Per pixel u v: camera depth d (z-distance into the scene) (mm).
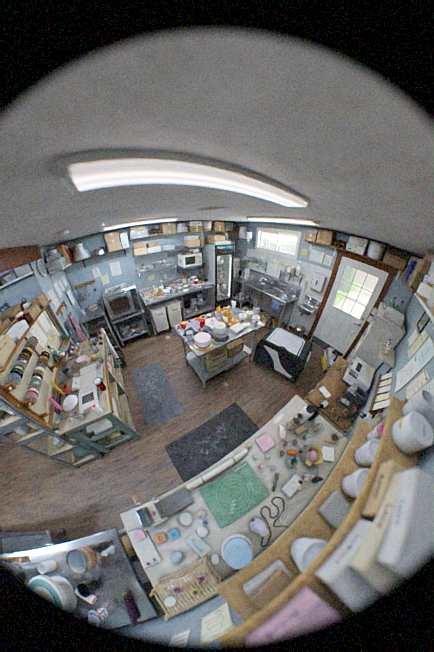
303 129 138
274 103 92
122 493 1148
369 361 1531
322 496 400
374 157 128
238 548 405
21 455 1068
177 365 2801
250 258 3754
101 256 2454
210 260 3567
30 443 1266
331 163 229
